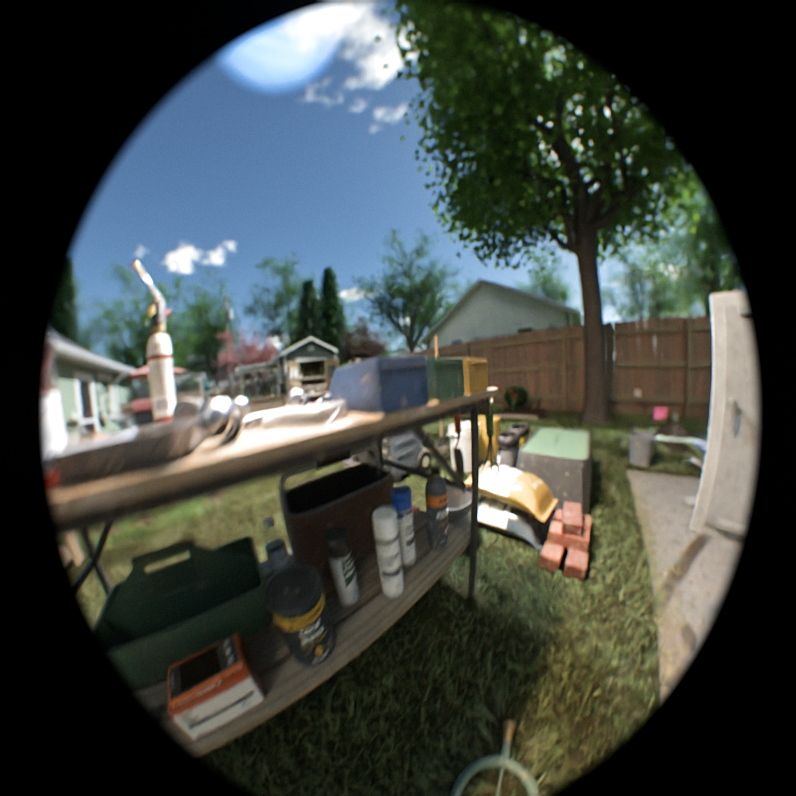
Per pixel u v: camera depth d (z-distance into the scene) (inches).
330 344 775.13
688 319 73.39
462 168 102.42
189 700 6.77
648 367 99.66
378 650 22.83
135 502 5.72
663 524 28.91
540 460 49.75
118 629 8.57
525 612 25.04
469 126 81.97
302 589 14.65
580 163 66.07
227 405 9.48
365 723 14.74
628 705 9.30
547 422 118.92
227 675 9.33
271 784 7.68
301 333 763.97
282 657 14.12
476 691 16.94
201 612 15.10
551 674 16.15
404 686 18.64
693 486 33.85
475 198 105.66
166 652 9.34
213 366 908.09
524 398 154.97
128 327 450.26
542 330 153.03
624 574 24.07
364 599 20.91
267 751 10.62
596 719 9.83
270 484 76.90
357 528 26.66
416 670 20.40
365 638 16.52
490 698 15.51
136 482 5.20
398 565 20.73
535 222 132.49
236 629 14.27
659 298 519.91
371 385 14.76
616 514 37.72
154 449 6.23
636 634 15.33
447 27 36.26
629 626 16.73
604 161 64.30
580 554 29.35
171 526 46.05
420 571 24.33
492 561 36.27
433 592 32.01
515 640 21.60
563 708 12.36
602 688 12.25
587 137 109.04
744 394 8.57
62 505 2.94
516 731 12.03
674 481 39.30
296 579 15.61
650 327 94.03
